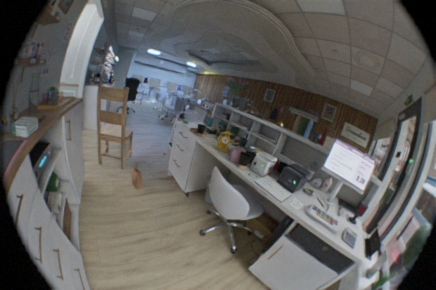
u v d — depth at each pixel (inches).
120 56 180.57
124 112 48.35
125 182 51.35
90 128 75.94
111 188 44.03
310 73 100.92
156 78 293.98
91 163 49.19
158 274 23.28
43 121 9.30
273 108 197.23
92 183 39.91
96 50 58.45
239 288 25.28
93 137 69.39
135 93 142.67
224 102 256.22
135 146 83.57
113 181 48.01
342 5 20.50
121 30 100.56
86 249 16.81
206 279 26.63
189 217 48.86
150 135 109.25
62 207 14.15
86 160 48.63
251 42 90.88
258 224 47.18
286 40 67.06
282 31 59.82
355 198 29.06
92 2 25.36
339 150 27.92
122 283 15.15
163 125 145.94
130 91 135.41
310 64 94.48
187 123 61.65
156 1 53.25
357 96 92.74
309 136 157.81
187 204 55.30
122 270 18.85
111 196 40.57
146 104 229.55
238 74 231.35
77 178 27.73
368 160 21.64
